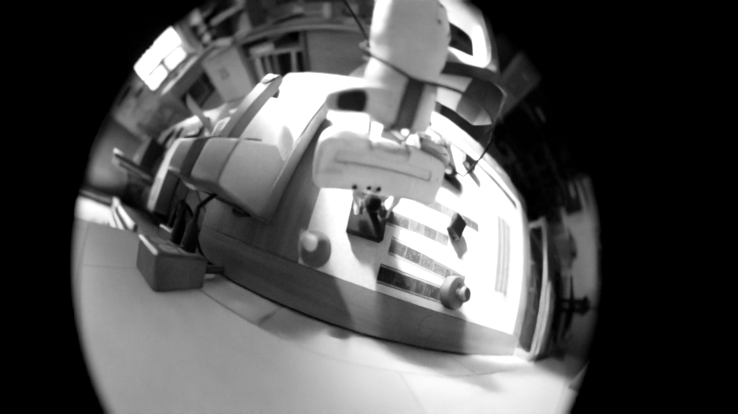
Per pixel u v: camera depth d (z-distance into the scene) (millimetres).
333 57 727
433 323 293
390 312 294
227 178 138
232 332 136
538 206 901
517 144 1093
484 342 291
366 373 160
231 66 650
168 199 353
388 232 300
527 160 1375
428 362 226
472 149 317
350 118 313
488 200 310
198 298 156
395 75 79
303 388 107
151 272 92
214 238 296
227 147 126
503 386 116
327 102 112
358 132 162
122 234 100
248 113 171
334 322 292
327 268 296
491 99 56
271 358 130
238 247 296
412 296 296
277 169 234
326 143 153
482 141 1302
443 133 317
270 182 232
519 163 1334
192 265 160
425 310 294
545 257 217
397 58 66
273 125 249
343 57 714
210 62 461
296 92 317
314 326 261
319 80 321
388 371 175
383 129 278
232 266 294
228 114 378
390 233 300
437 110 428
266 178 216
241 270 294
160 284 103
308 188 302
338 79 322
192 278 164
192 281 165
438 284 297
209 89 1209
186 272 150
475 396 112
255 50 570
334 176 194
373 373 163
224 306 180
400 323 293
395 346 280
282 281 294
